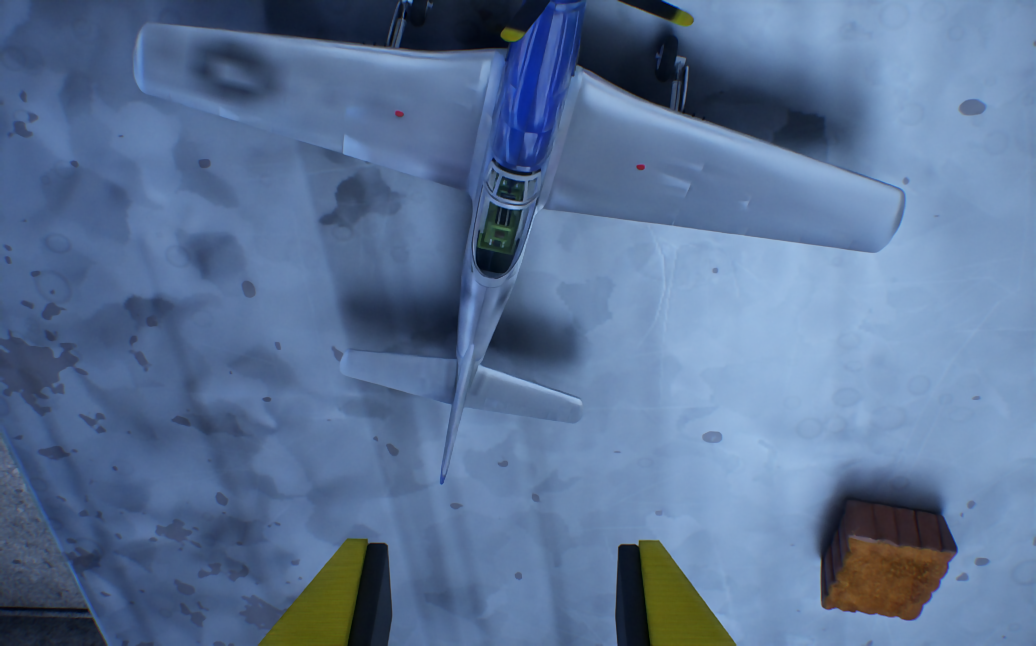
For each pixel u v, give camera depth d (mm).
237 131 276
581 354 306
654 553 120
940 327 291
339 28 259
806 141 265
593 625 367
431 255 292
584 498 335
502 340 305
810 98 259
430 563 356
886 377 302
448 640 377
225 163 282
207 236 294
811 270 285
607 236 284
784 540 339
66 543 367
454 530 347
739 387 308
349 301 302
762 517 334
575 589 358
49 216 295
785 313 293
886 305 289
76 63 269
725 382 307
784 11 248
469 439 326
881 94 257
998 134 260
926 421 309
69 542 367
